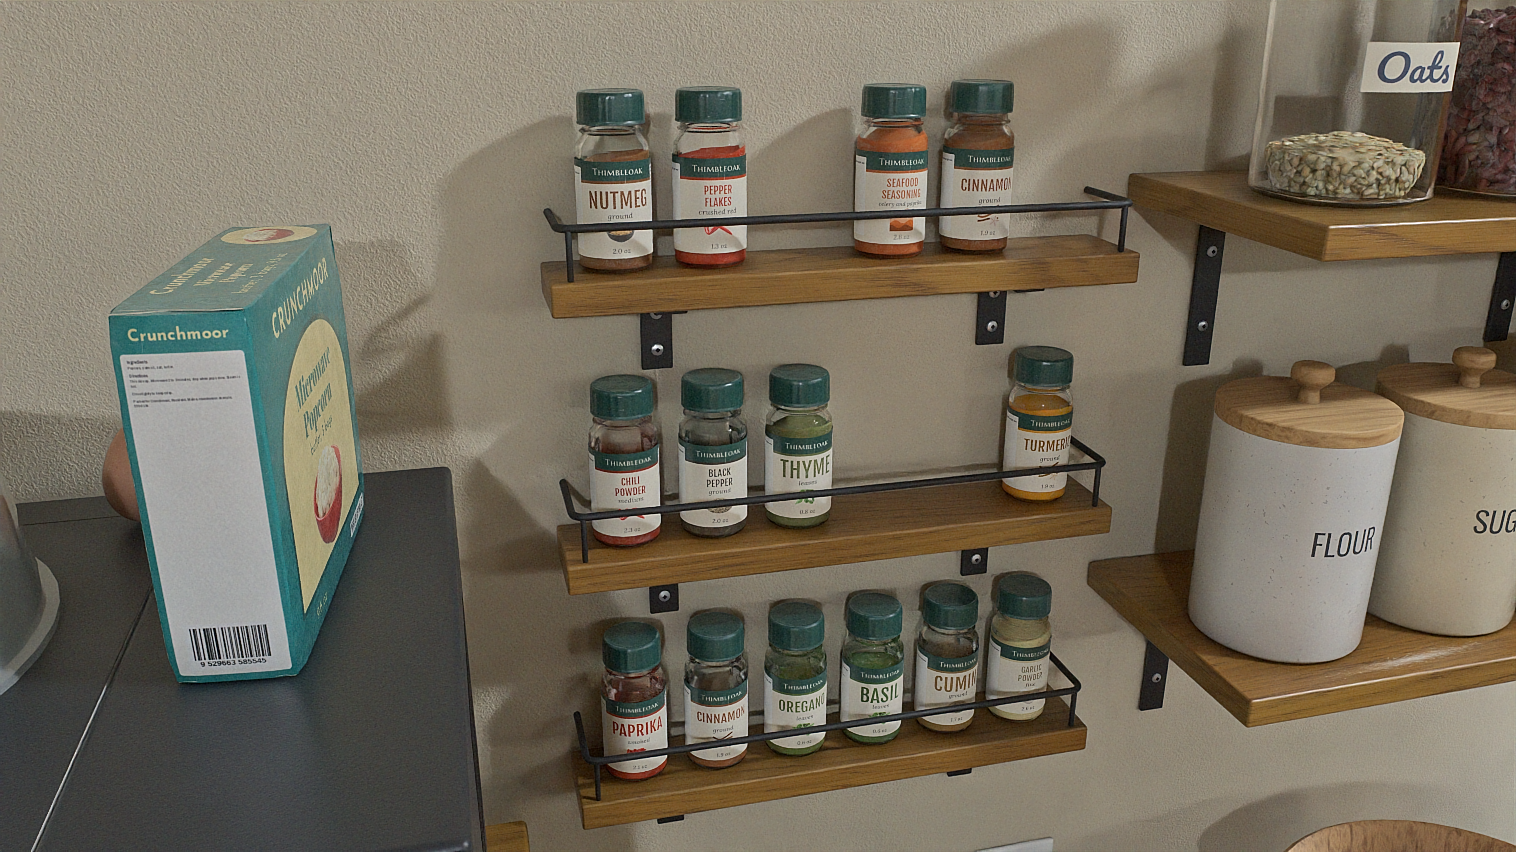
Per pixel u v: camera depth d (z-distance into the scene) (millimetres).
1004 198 744
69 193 660
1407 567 800
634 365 775
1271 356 895
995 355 837
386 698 462
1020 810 982
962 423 849
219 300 438
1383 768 1075
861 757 847
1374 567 769
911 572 879
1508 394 778
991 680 887
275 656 471
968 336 827
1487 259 916
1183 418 894
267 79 666
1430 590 795
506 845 804
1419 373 822
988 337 824
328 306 561
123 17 638
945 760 858
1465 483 766
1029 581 875
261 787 410
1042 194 806
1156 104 805
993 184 737
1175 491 914
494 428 765
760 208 761
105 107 651
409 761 424
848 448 833
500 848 801
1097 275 759
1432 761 1089
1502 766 1116
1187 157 823
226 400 434
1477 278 920
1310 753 1045
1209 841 1050
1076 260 752
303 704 458
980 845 984
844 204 774
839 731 877
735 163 696
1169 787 1016
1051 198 808
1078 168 806
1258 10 800
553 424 774
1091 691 959
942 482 784
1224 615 784
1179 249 846
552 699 840
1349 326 904
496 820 862
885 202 726
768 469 782
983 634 914
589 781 821
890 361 819
